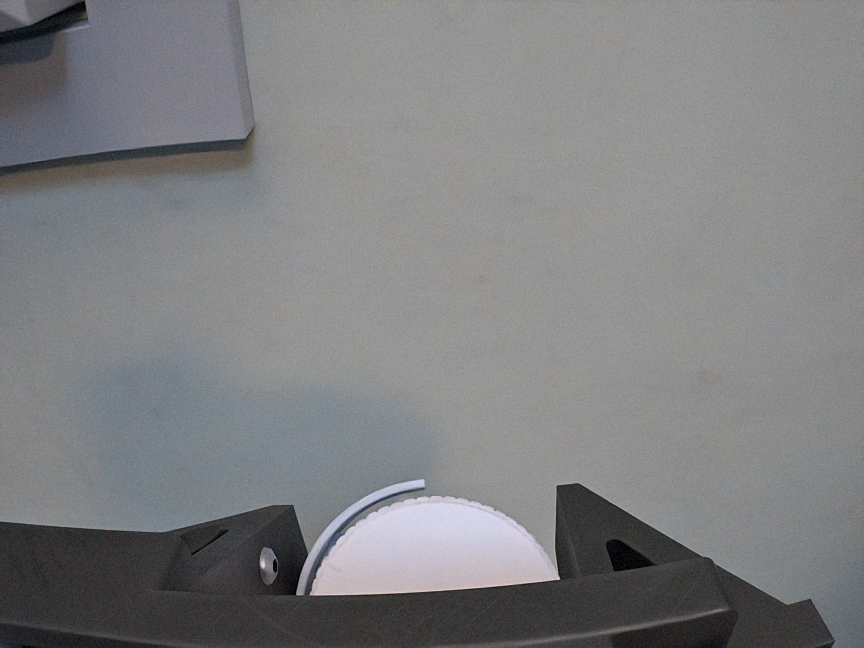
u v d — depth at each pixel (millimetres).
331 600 53
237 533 86
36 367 233
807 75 149
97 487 294
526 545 93
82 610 51
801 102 155
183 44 138
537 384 234
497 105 162
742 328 215
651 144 168
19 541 60
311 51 152
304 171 176
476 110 163
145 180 176
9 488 305
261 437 258
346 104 162
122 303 209
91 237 190
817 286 201
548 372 230
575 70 155
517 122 165
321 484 280
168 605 52
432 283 203
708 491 288
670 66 152
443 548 92
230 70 145
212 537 88
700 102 158
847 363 228
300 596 53
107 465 279
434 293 206
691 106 159
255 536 85
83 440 266
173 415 250
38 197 178
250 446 262
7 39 135
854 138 161
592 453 263
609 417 247
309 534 312
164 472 279
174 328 217
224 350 224
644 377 232
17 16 111
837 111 155
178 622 50
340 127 167
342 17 146
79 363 230
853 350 223
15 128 150
